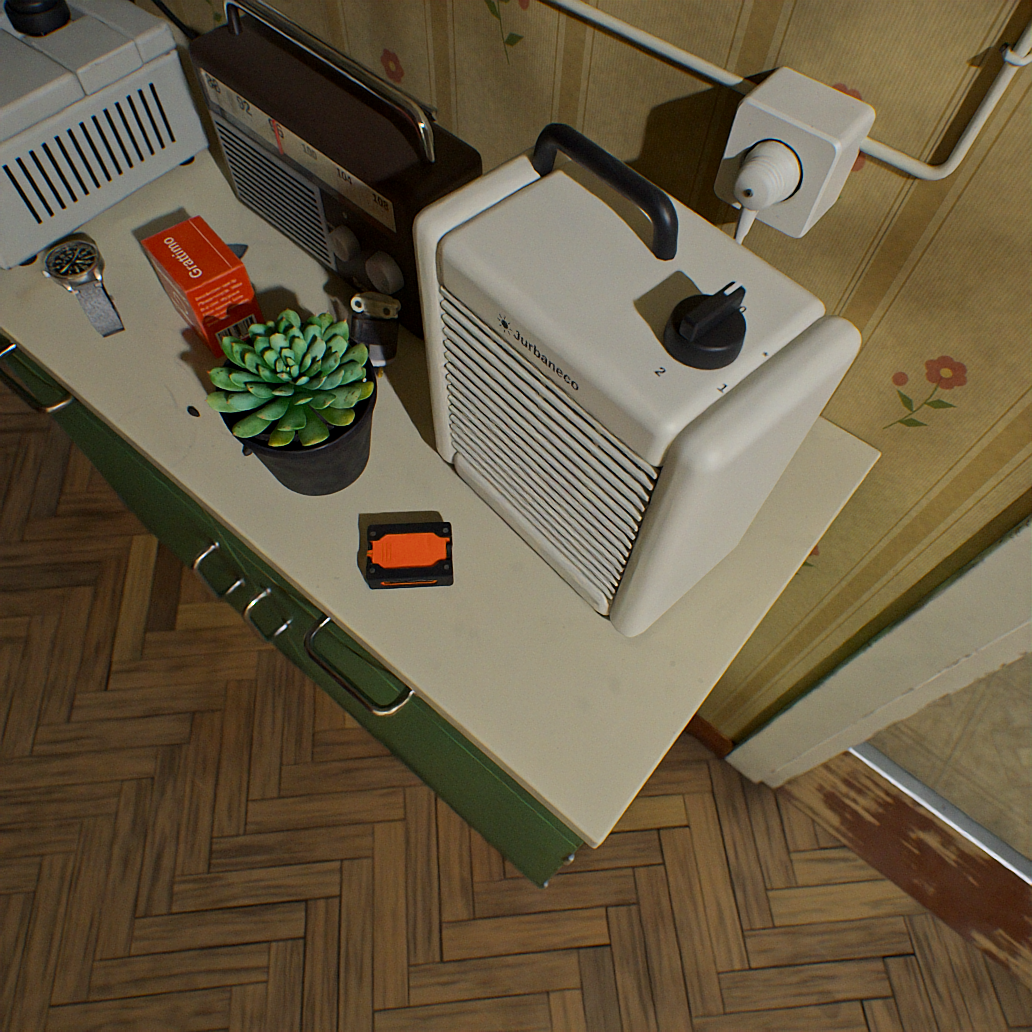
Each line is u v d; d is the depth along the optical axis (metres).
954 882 1.196
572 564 0.511
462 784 0.852
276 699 1.303
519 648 0.523
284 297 0.674
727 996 1.113
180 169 0.752
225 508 0.570
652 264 0.376
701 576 0.519
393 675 0.644
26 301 0.663
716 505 0.377
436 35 0.626
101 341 0.644
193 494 0.584
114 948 1.121
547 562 0.536
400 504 0.576
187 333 0.651
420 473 0.590
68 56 0.626
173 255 0.590
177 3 0.841
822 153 0.437
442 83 0.658
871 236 0.498
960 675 0.743
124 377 0.626
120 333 0.649
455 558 0.555
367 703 0.602
